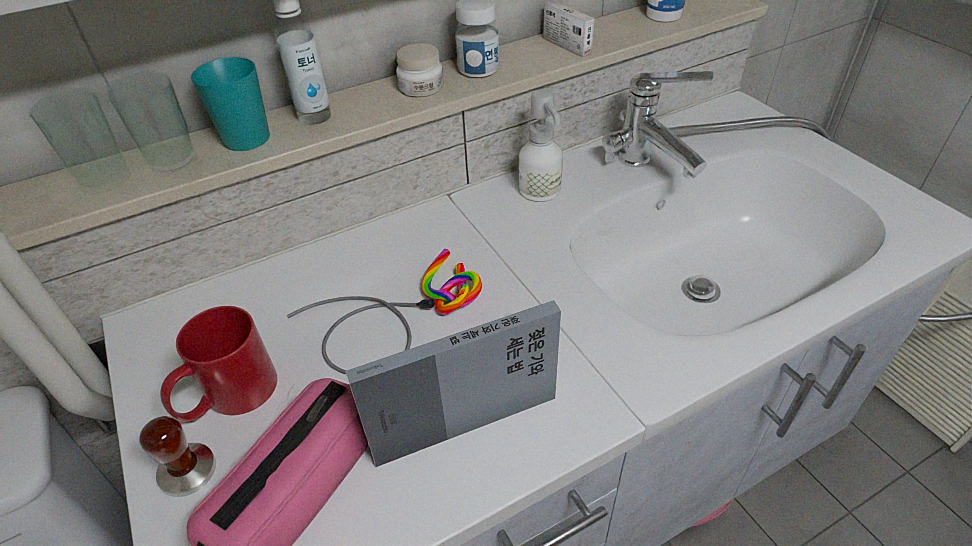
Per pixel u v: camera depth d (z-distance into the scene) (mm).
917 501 1442
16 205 745
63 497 777
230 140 797
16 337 633
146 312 832
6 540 748
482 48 889
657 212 1033
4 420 776
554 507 742
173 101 815
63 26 709
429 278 835
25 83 724
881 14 1418
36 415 782
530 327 604
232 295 849
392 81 929
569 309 806
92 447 954
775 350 746
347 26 866
